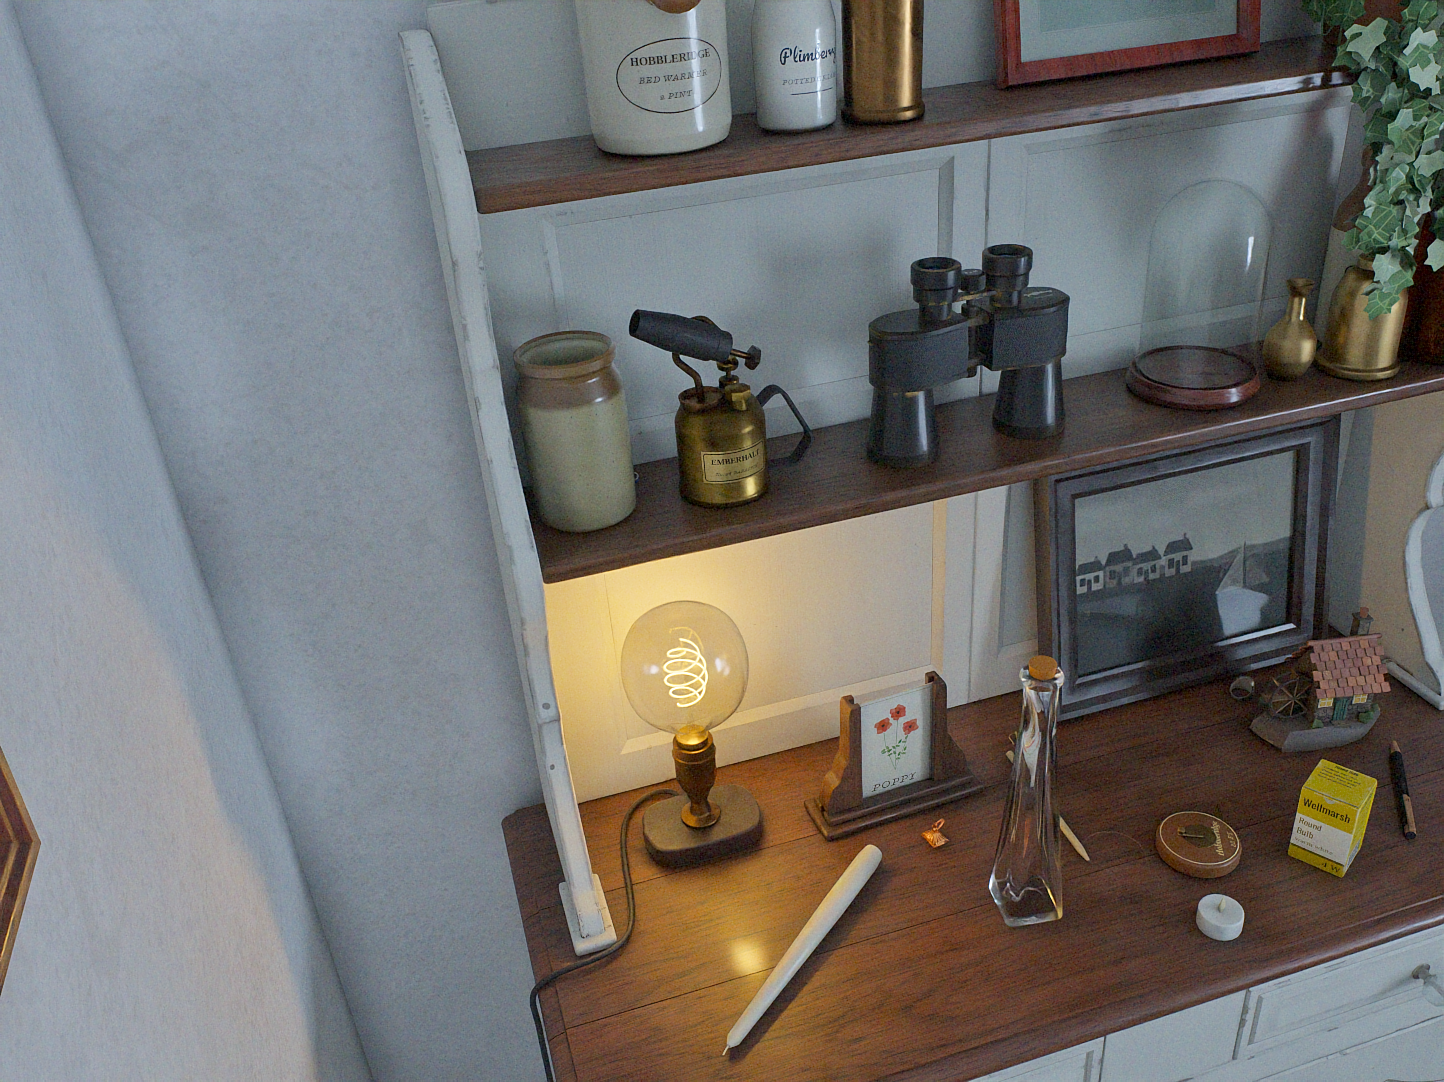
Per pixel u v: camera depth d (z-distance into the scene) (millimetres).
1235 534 1294
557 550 951
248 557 1056
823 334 1080
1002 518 1225
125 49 855
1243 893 1074
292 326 976
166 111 880
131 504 852
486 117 906
